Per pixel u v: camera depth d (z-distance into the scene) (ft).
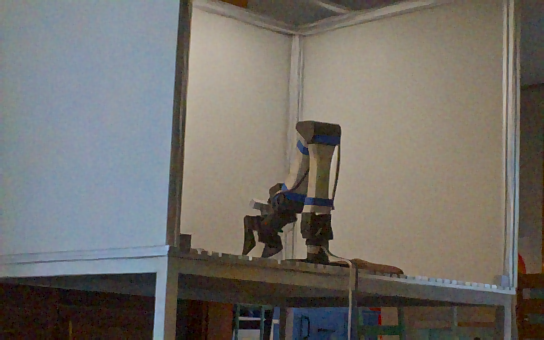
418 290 12.193
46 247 11.319
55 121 11.481
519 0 13.729
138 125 10.499
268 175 15.809
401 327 20.802
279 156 15.967
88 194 10.921
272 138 15.905
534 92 27.151
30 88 11.896
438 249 14.146
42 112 11.673
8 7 12.434
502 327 13.144
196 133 15.034
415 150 14.597
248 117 15.644
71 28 11.490
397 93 14.925
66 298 14.562
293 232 15.880
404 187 14.651
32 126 11.775
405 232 14.549
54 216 11.285
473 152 13.950
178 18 10.285
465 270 13.818
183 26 10.315
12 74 12.189
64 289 14.553
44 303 14.349
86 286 13.572
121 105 10.723
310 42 16.175
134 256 10.338
